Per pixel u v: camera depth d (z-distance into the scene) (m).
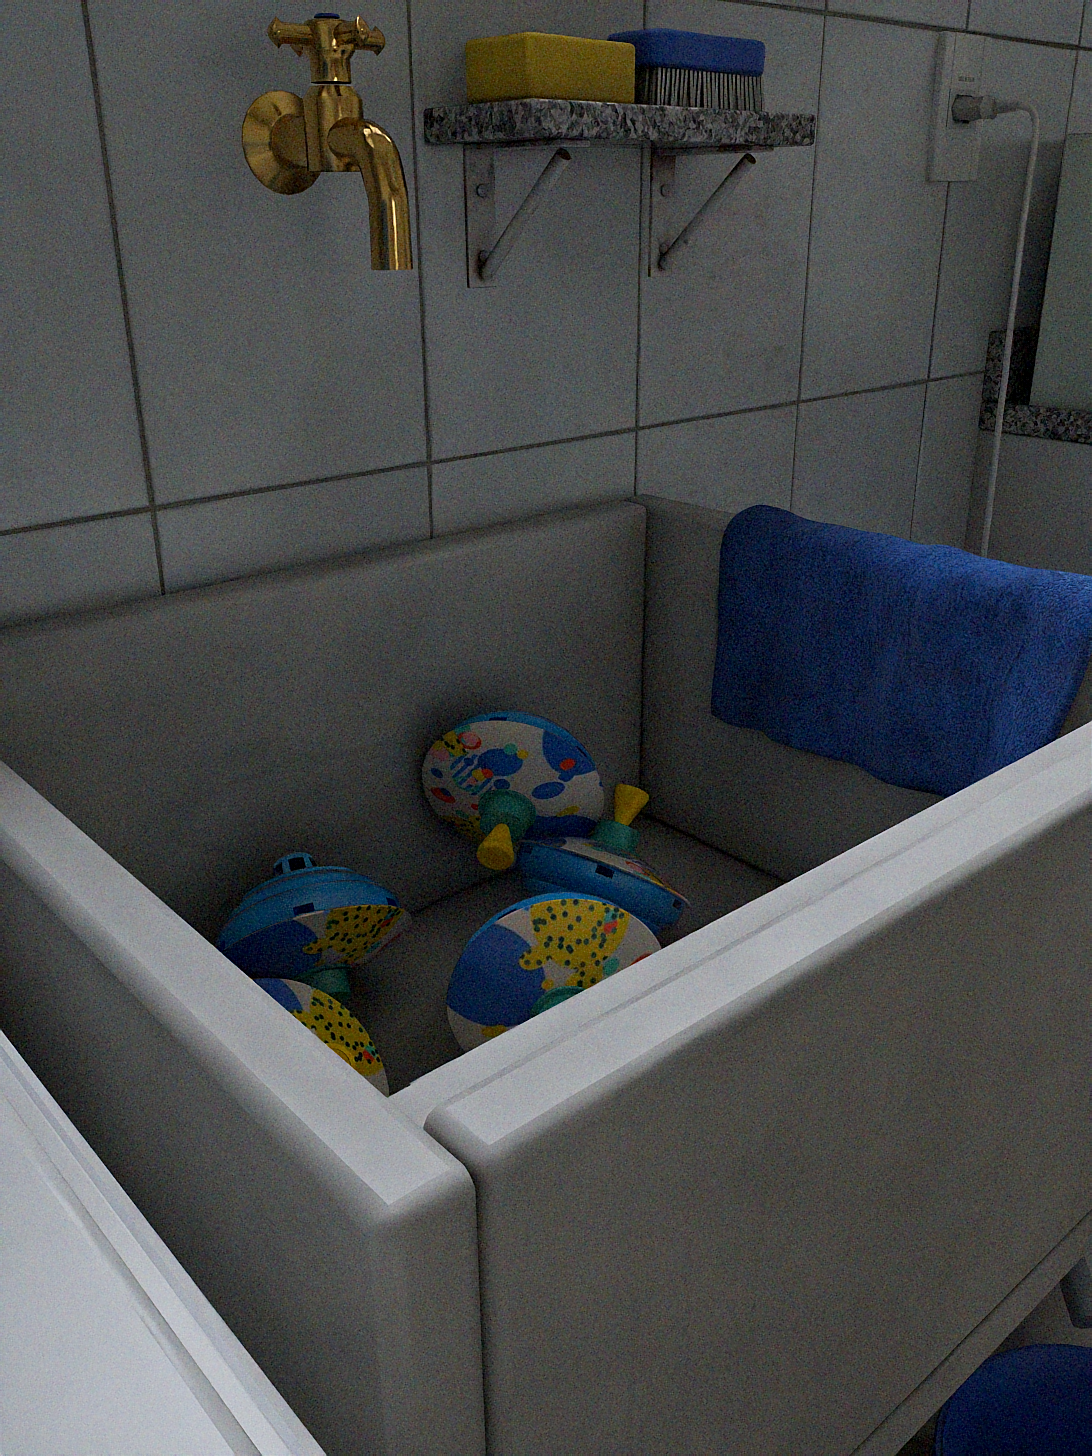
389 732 0.852
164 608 0.721
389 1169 0.301
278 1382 0.371
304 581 0.774
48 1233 0.209
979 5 1.110
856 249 1.096
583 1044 0.345
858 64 1.030
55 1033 0.465
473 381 0.864
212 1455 0.172
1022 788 0.492
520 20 0.806
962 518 1.345
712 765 0.980
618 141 0.780
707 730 0.974
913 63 1.075
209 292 0.722
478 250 0.832
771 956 0.384
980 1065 0.486
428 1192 0.295
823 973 0.383
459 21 0.777
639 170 0.908
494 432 0.889
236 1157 0.345
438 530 0.882
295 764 0.808
